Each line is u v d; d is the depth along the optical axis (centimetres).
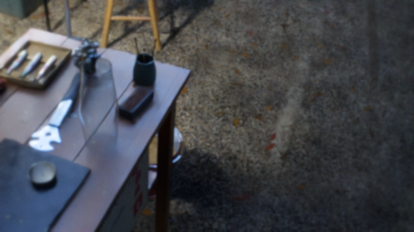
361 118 244.9
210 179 206.3
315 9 325.3
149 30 287.4
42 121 112.9
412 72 280.9
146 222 187.5
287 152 222.1
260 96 250.9
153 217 189.7
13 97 118.2
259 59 276.3
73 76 126.3
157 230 173.9
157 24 265.0
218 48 279.7
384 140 236.3
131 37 280.9
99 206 96.5
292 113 242.9
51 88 121.9
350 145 228.9
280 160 219.4
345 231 191.8
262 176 210.3
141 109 117.9
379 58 287.9
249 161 216.1
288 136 230.7
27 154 103.4
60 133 110.5
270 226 191.0
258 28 299.7
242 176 210.5
